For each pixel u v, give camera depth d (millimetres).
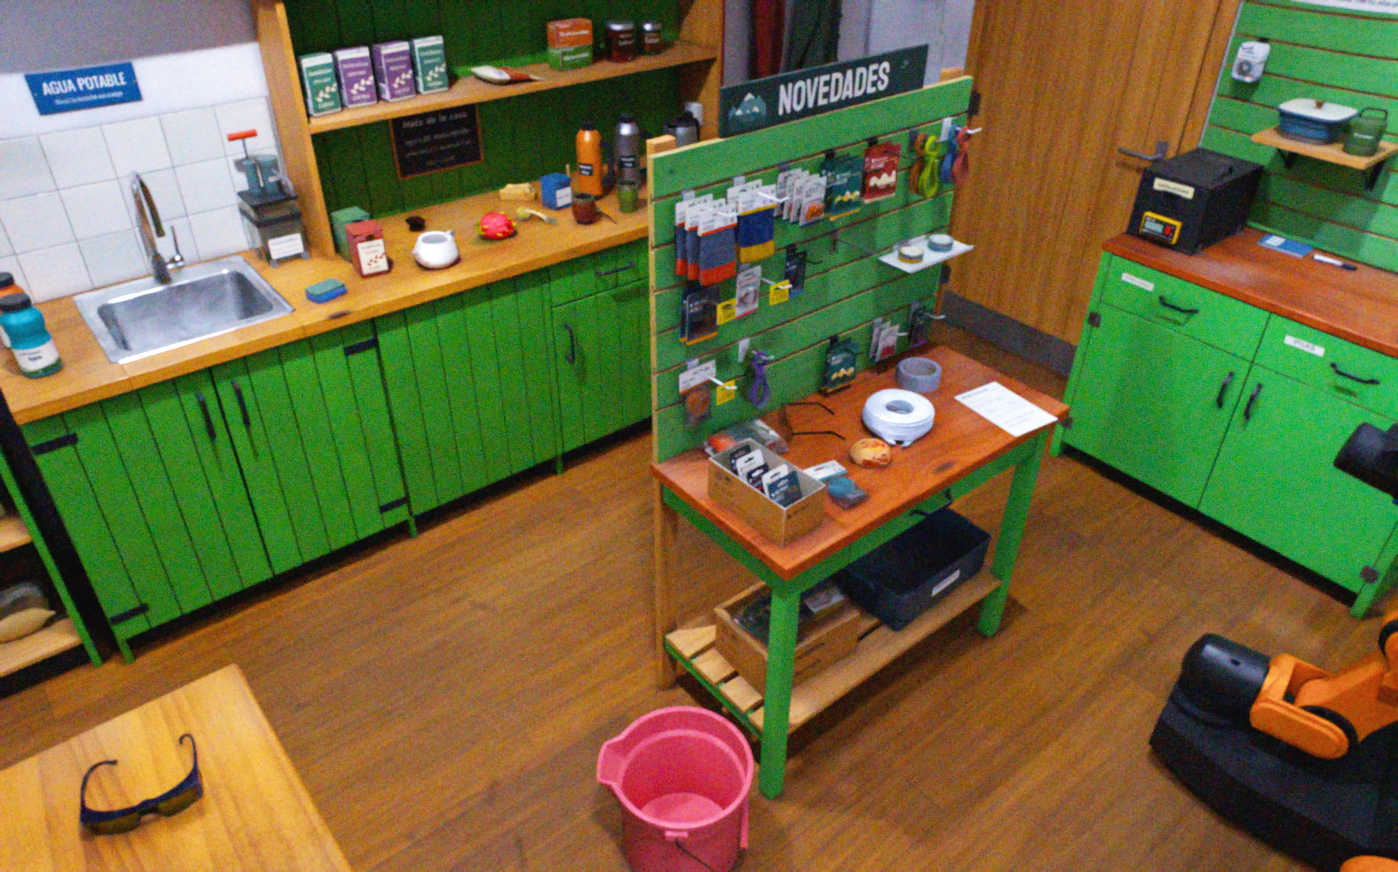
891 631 2644
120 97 2650
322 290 2757
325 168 3090
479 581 3118
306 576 3130
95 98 2615
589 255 3199
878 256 2463
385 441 3017
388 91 2958
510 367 3198
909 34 4212
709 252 1920
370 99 2946
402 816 2422
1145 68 3480
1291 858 2360
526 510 3418
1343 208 3125
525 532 3319
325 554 3148
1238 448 3145
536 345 3226
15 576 2936
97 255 2784
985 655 2890
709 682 2526
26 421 2314
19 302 2316
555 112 3527
